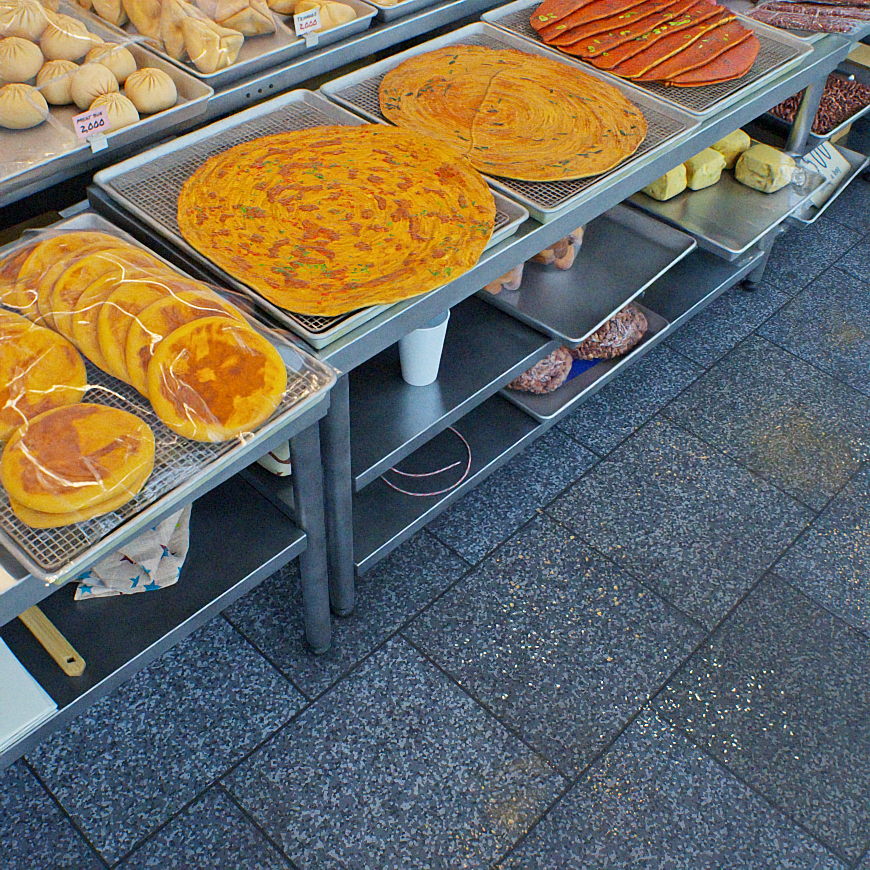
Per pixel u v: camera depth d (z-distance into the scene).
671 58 1.861
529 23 1.969
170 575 1.389
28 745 1.233
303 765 1.582
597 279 1.916
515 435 1.933
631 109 1.717
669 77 1.793
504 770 1.591
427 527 1.931
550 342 1.789
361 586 1.828
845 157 2.704
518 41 1.894
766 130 2.368
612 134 1.653
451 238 1.419
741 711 1.681
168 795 1.536
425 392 1.681
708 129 1.770
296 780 1.564
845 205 2.808
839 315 2.452
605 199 1.624
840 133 2.795
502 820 1.533
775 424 2.172
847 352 2.354
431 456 1.885
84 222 1.454
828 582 1.878
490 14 1.973
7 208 2.291
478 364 1.735
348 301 1.310
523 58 1.836
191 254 1.410
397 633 1.762
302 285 1.334
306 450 1.342
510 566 1.875
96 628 1.333
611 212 2.054
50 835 1.482
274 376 1.196
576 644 1.761
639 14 1.985
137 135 1.542
